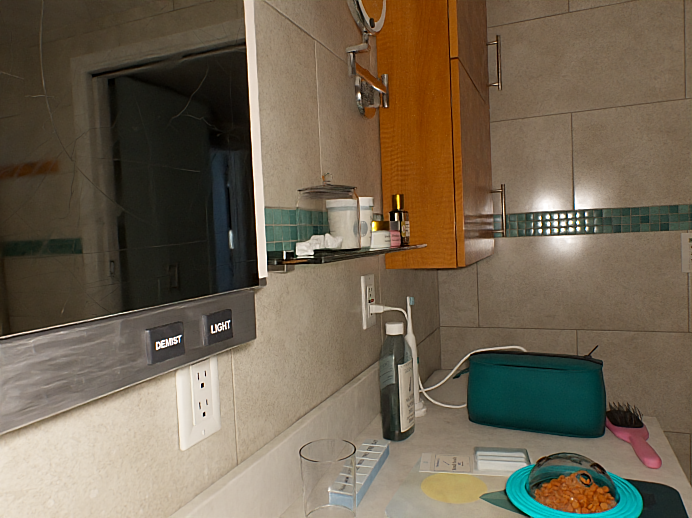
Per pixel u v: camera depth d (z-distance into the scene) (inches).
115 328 12.72
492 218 66.85
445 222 47.17
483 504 28.75
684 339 60.96
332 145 38.86
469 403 41.11
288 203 32.30
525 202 66.60
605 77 62.38
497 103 67.15
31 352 10.69
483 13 63.27
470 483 31.20
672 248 60.86
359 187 43.94
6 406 10.19
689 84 59.26
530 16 65.06
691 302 60.47
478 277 69.38
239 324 17.63
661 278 61.46
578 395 36.80
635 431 36.37
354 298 42.26
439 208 47.30
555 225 65.44
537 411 38.26
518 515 27.50
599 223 63.57
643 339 62.55
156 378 21.45
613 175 62.69
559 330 66.01
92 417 18.49
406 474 33.00
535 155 65.82
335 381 38.34
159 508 21.43
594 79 62.83
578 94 63.57
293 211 32.89
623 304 63.12
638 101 61.25
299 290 33.39
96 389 12.16
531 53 65.27
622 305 63.17
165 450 21.84
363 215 33.12
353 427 38.85
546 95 64.92
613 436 37.44
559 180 64.95
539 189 65.88
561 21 63.79
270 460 27.78
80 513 17.94
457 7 46.18
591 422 36.79
